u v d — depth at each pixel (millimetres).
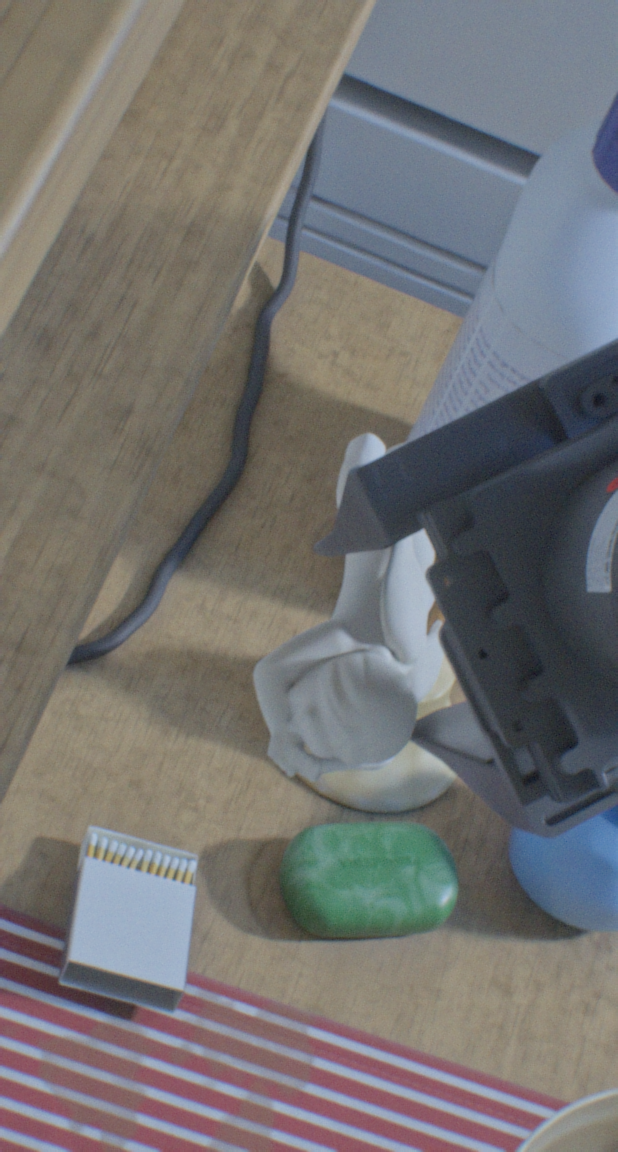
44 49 217
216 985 1130
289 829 1189
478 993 1164
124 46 223
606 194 1131
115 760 1186
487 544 720
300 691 787
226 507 1288
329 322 1378
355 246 1489
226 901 1159
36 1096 1080
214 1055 1111
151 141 682
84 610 591
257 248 676
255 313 1369
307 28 724
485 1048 1149
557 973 1181
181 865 1147
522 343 1142
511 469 730
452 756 781
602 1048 1164
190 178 678
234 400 1330
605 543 684
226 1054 1113
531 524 723
